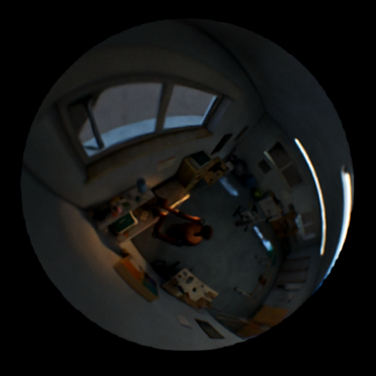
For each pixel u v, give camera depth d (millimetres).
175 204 1820
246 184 3898
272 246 3079
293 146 1923
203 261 2146
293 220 2697
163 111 749
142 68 189
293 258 2120
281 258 2855
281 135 2168
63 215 286
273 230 3595
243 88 701
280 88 249
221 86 549
